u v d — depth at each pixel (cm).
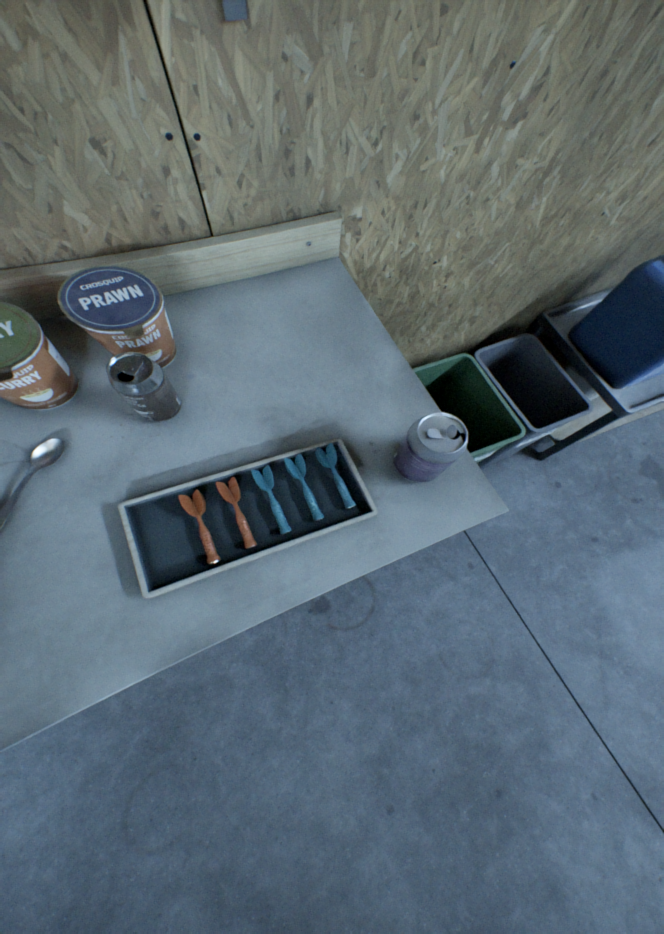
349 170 59.2
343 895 108.7
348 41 47.4
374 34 47.9
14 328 46.4
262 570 49.5
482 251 88.5
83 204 50.3
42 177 46.9
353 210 65.2
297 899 107.8
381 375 61.8
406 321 100.9
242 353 60.7
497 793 118.5
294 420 57.5
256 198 57.2
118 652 45.2
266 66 46.1
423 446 45.6
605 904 114.0
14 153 44.7
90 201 50.3
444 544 142.0
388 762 118.0
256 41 44.3
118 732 115.0
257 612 47.7
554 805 119.1
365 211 66.3
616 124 74.4
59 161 46.3
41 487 50.8
